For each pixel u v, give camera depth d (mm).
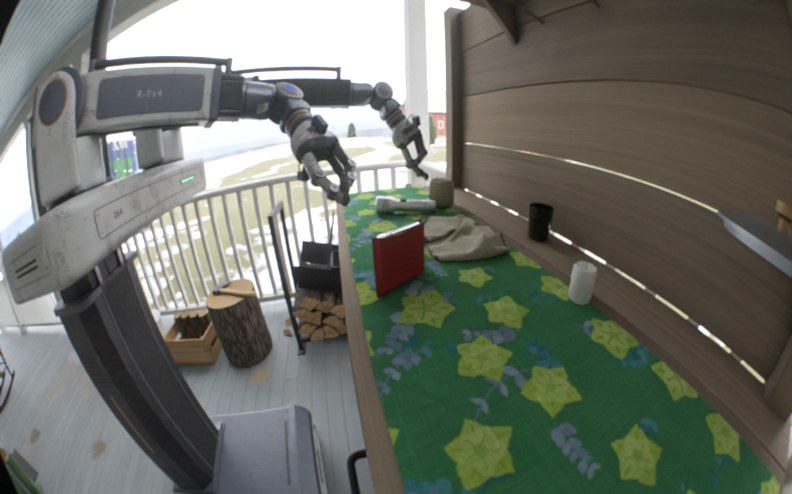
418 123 654
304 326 1391
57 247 89
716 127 164
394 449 176
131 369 323
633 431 147
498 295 363
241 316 1221
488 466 158
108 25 143
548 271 417
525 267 431
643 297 319
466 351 272
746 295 140
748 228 85
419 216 692
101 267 284
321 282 1397
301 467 646
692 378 163
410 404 216
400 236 360
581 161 454
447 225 578
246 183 1450
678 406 144
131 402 301
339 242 556
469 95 842
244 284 1356
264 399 1121
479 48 714
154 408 365
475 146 864
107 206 180
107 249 181
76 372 683
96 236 157
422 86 1565
